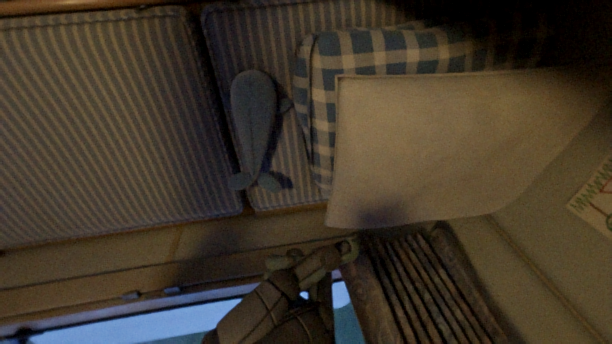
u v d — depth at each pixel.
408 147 0.399
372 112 0.378
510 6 0.618
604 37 0.537
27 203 0.726
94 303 0.755
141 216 0.801
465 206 0.551
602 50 0.543
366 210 0.519
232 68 0.611
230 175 0.789
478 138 0.408
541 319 0.665
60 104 0.601
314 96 0.518
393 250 0.803
